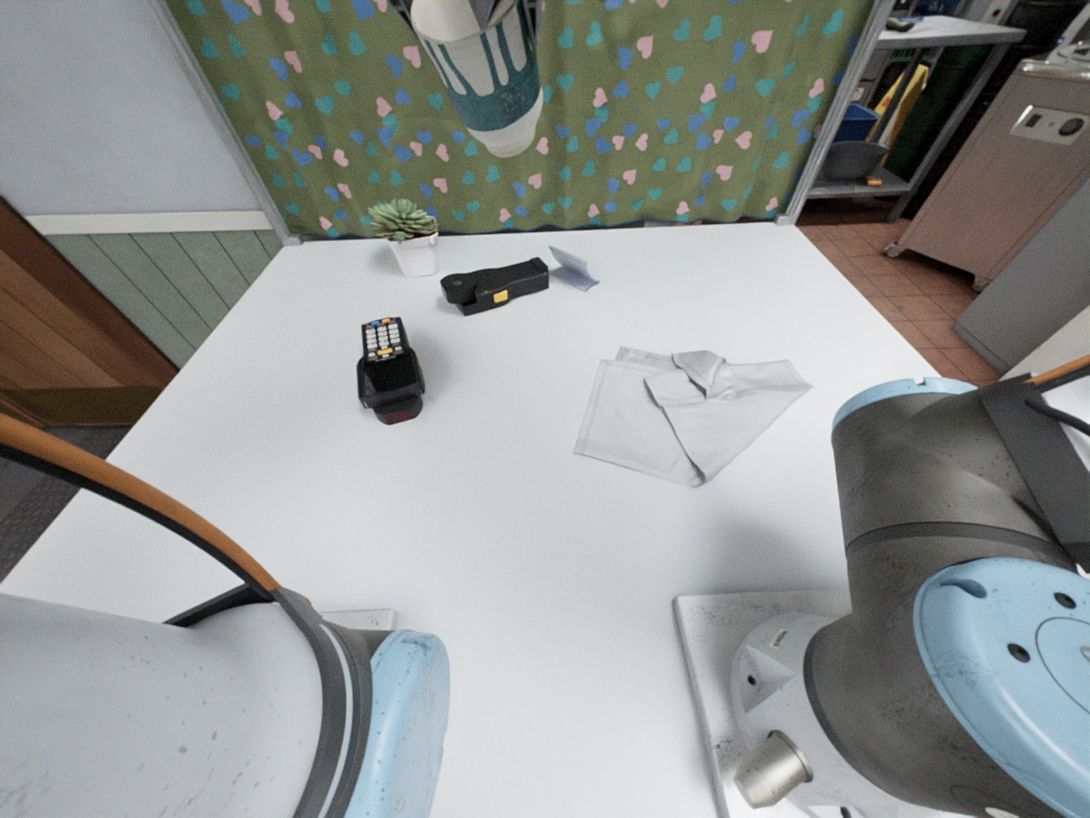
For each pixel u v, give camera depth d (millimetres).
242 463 484
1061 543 183
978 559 184
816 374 558
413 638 184
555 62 666
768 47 657
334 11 610
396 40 639
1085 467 180
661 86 702
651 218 878
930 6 3746
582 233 852
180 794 87
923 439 228
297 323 667
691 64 676
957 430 217
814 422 502
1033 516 193
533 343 618
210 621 145
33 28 656
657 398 516
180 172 815
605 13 622
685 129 745
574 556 399
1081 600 160
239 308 700
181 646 100
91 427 1562
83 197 850
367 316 675
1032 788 138
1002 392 205
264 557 408
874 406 263
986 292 1663
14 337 1223
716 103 709
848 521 243
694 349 599
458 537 416
